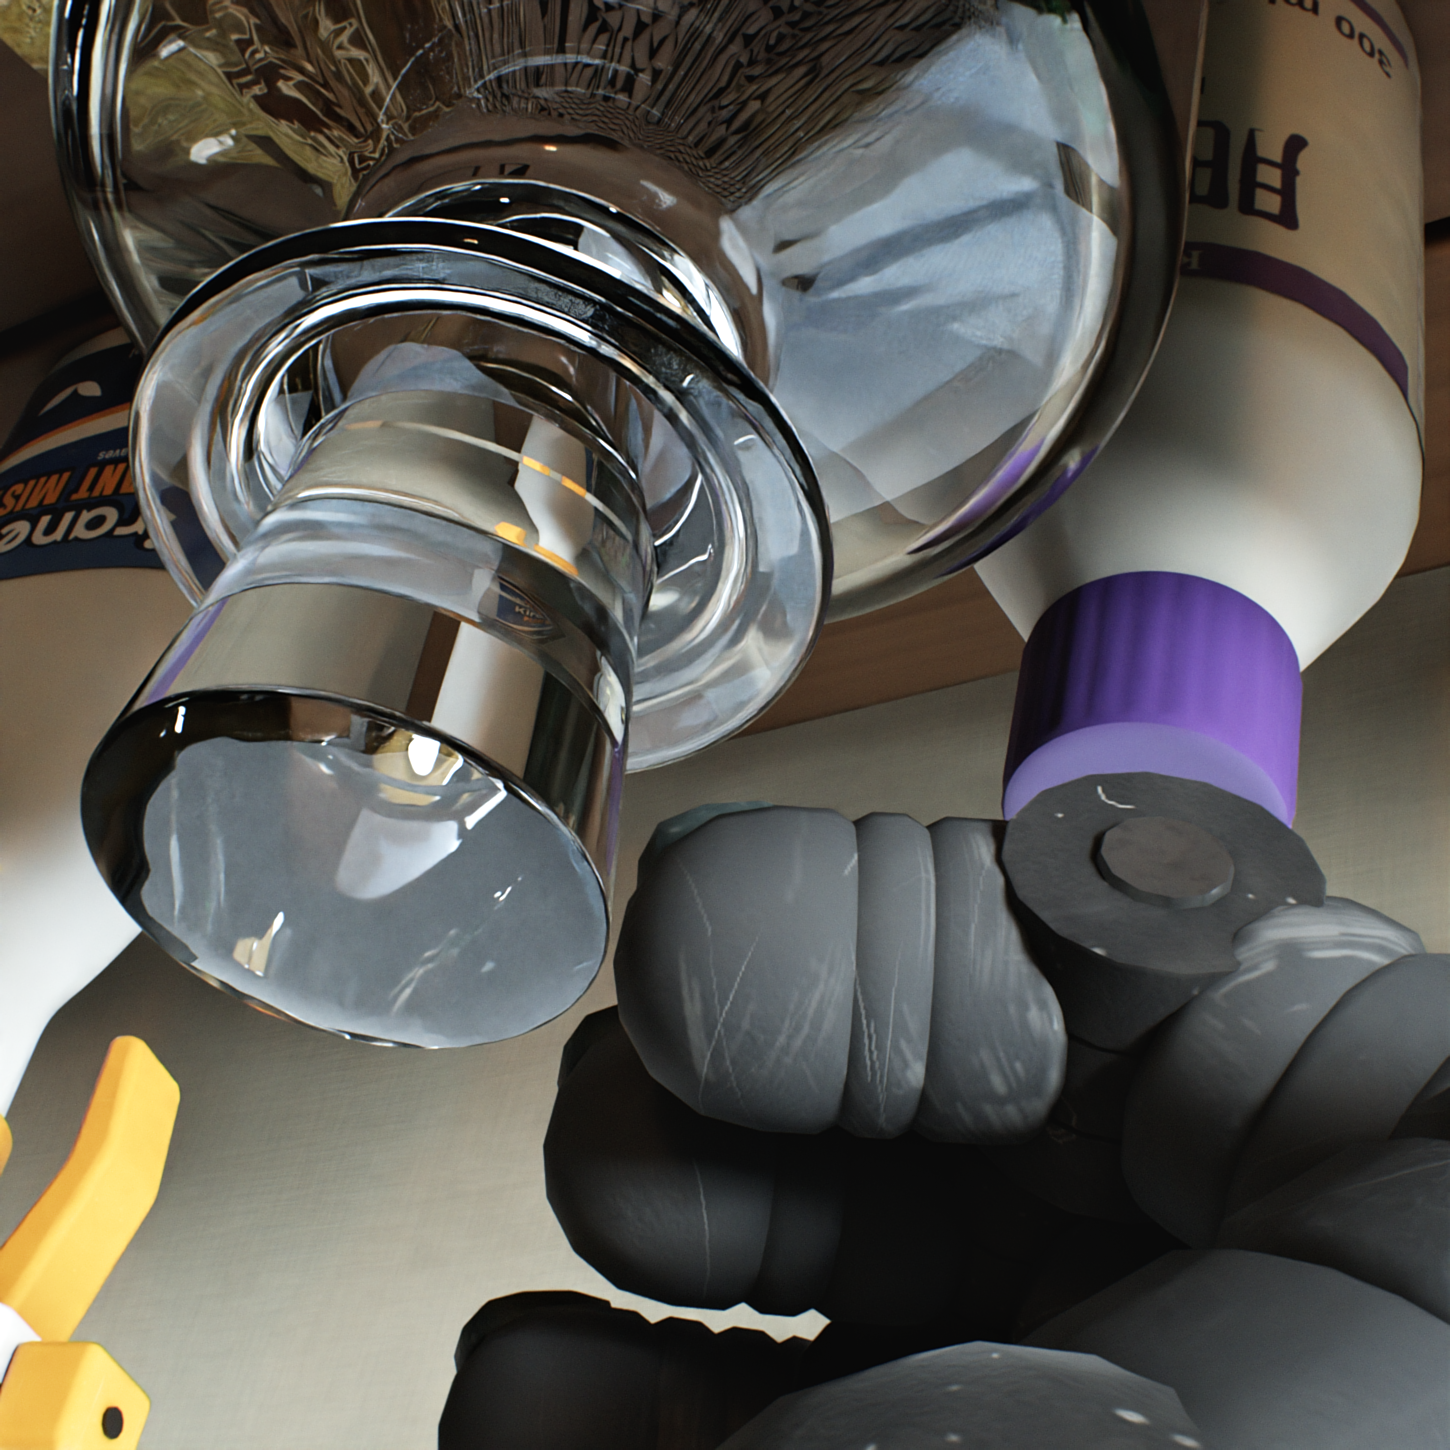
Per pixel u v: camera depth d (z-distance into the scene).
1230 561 0.301
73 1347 0.326
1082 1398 0.060
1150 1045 0.106
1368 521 0.313
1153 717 0.282
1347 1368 0.061
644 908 0.111
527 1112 0.535
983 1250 0.121
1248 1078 0.102
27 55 0.419
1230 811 0.113
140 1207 0.356
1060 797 0.113
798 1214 0.120
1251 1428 0.060
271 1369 0.520
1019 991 0.107
